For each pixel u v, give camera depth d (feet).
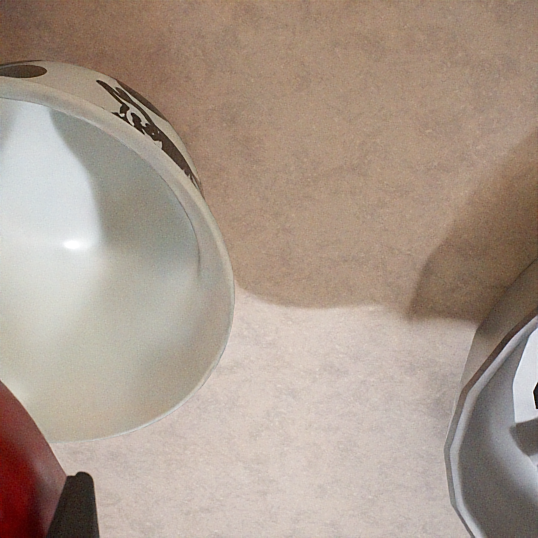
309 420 0.912
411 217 0.782
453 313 0.828
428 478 0.937
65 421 0.717
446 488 0.942
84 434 0.713
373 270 0.813
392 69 0.715
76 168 0.756
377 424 0.906
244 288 0.837
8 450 0.411
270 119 0.748
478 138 0.738
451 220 0.779
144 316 0.751
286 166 0.768
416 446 0.916
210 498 0.984
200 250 0.635
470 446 0.836
